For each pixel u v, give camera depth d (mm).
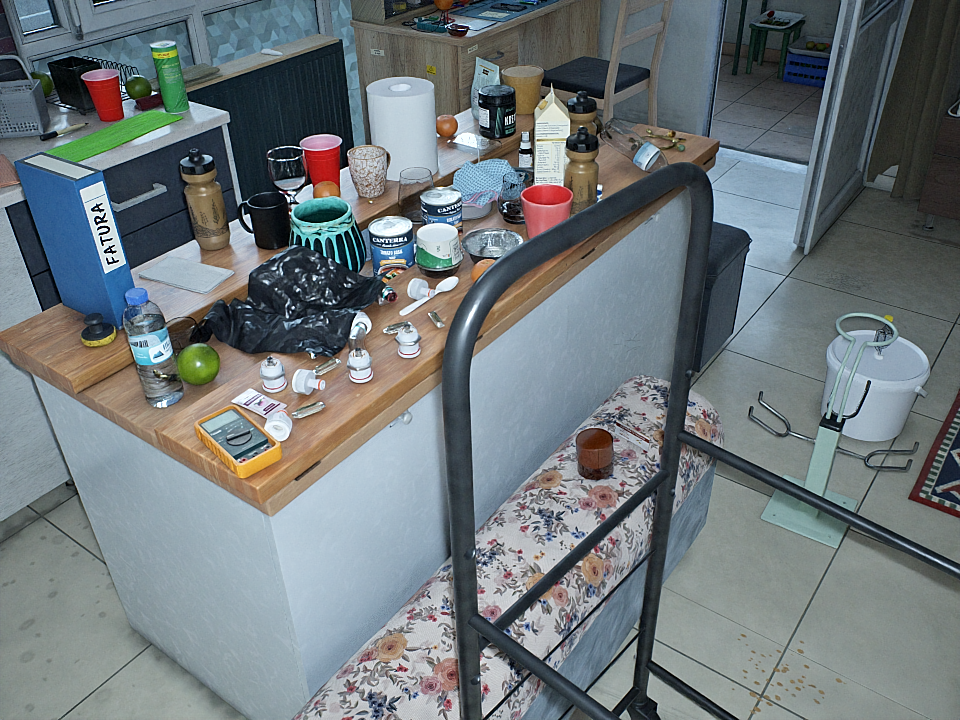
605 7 4378
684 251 2408
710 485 2135
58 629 2066
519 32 4670
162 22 3121
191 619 1765
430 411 1593
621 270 2096
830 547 2217
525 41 4674
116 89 2305
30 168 1477
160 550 1680
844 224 3705
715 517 2313
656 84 4142
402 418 1495
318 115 3636
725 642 1989
